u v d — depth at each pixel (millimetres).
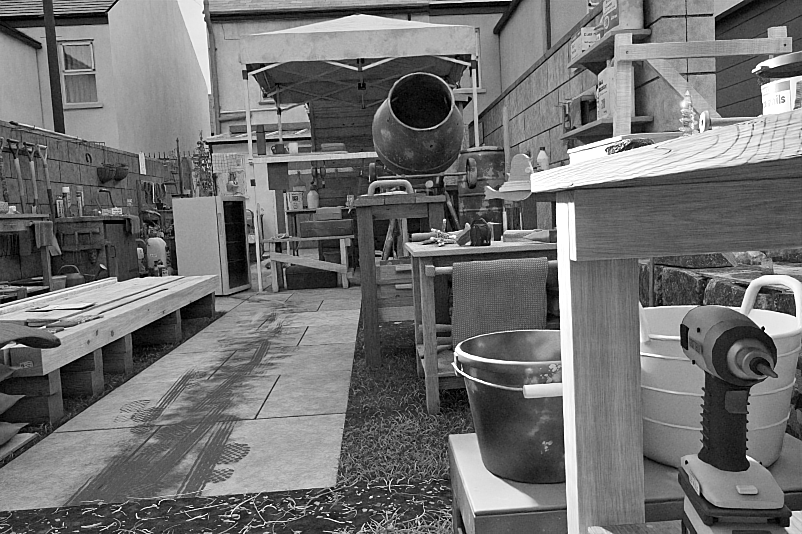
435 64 6524
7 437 1890
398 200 2613
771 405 901
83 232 6258
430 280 1996
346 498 1466
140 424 2087
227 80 14558
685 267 1671
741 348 547
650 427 962
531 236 2007
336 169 7483
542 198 3347
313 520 1361
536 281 1925
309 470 1637
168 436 1951
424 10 14511
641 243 663
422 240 2448
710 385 605
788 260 1654
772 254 1699
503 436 932
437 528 1270
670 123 2559
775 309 1245
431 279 1996
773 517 574
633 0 2607
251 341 3410
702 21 2535
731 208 665
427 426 1885
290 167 12696
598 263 685
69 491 1588
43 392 2122
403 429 1911
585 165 556
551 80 4076
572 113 3415
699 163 363
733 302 1379
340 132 7720
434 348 2012
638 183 578
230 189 14164
